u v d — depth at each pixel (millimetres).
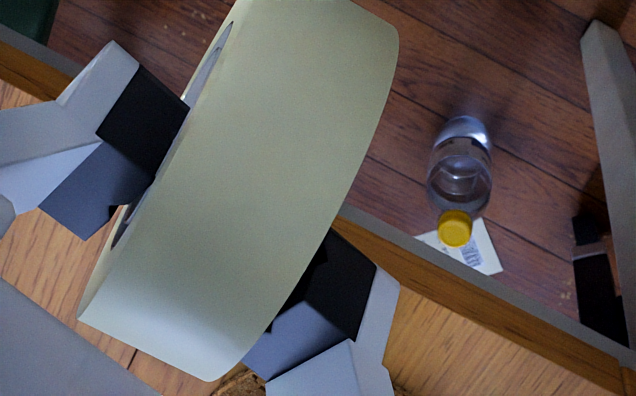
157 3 1080
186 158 108
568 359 338
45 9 613
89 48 1117
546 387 336
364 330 135
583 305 956
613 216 667
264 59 112
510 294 447
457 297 338
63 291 350
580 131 1070
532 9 1019
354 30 121
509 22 1029
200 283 113
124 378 96
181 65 1108
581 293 976
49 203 130
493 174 1108
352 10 126
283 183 111
